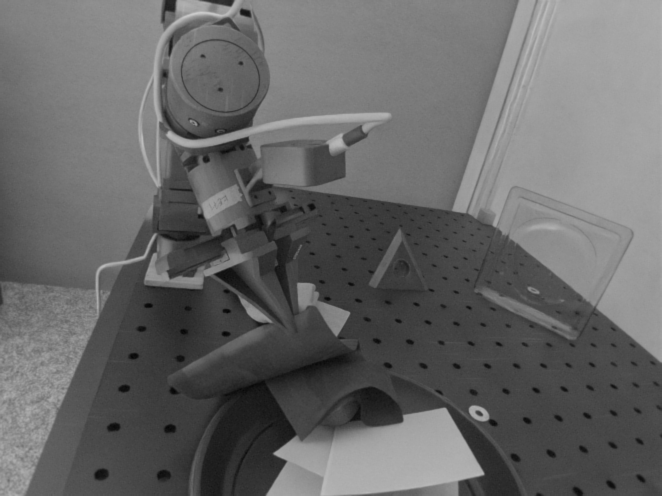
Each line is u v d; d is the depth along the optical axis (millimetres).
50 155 1457
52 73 1342
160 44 260
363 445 364
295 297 345
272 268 324
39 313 1513
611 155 1091
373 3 1453
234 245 298
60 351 1373
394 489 279
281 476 363
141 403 411
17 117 1376
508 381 571
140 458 356
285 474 366
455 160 1793
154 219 557
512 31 1544
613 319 1039
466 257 959
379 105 1624
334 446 369
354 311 655
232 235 351
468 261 939
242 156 316
